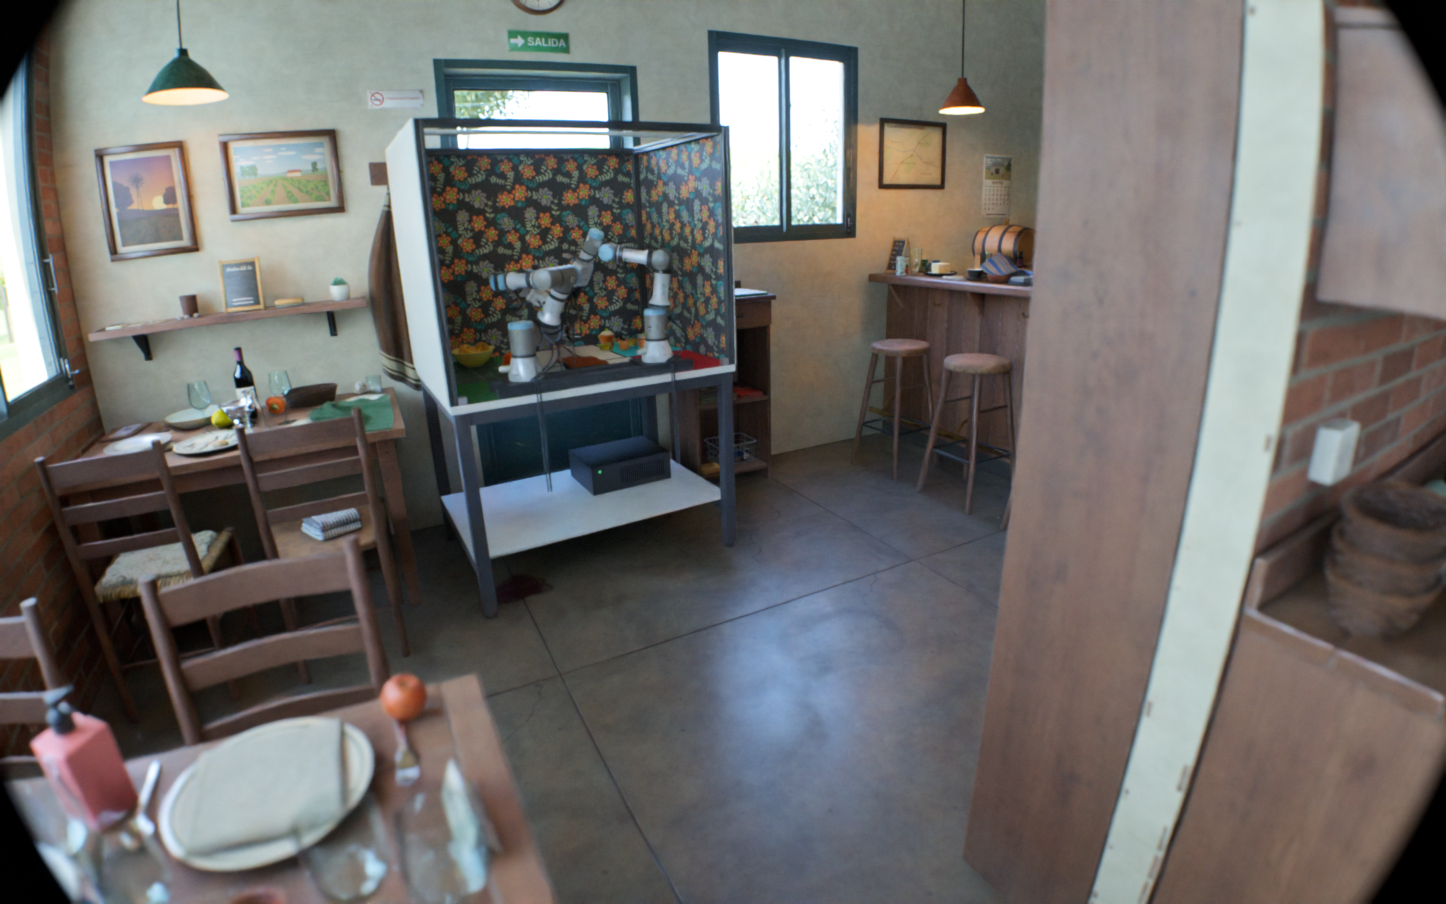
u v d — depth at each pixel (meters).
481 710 1.005
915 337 4.288
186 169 2.590
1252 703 0.918
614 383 2.643
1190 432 0.947
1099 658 1.144
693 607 2.671
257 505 2.023
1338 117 0.726
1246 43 0.772
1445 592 0.881
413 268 2.539
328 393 2.884
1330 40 0.702
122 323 2.559
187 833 0.725
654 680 2.250
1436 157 0.629
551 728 2.040
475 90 3.197
